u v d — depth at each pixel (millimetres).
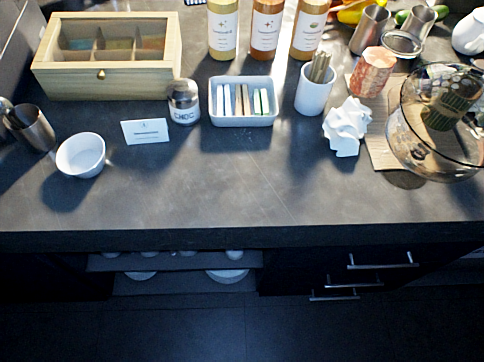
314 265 981
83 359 1323
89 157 708
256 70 862
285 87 834
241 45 911
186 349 1351
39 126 666
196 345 1359
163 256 1103
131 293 1343
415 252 907
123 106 790
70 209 653
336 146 722
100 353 1335
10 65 735
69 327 1381
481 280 1401
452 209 673
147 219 647
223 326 1398
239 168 710
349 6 931
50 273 966
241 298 1457
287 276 1084
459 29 888
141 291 1348
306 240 722
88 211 652
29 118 710
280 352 1353
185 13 977
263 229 657
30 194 668
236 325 1401
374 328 1406
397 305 1455
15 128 693
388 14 832
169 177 695
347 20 954
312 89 715
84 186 680
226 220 650
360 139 757
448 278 1402
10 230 628
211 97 785
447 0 976
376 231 690
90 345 1349
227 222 648
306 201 674
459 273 1414
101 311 1416
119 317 1406
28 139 669
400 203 677
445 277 1404
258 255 1113
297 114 790
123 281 1367
